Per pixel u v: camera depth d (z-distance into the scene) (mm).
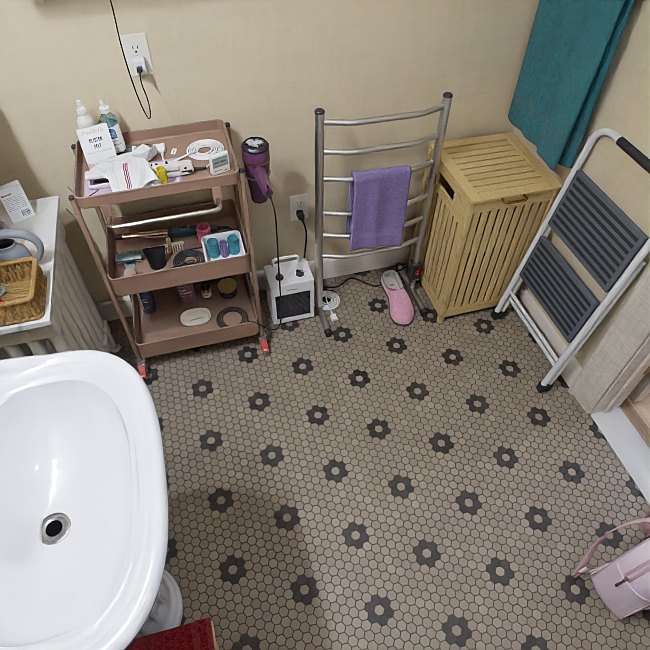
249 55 1555
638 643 1449
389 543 1624
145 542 809
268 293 2104
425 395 1966
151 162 1552
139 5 1379
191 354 2075
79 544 948
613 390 1805
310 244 2188
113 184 1440
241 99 1650
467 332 2159
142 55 1469
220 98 1629
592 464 1795
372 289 2307
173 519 1663
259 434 1858
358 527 1654
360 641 1452
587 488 1740
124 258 1756
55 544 948
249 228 1639
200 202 1892
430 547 1617
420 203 2113
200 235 1808
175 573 1561
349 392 1971
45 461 1026
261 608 1503
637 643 1448
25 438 1016
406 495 1722
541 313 2087
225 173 1523
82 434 1047
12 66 1401
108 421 1035
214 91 1608
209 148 1605
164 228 1828
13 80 1427
